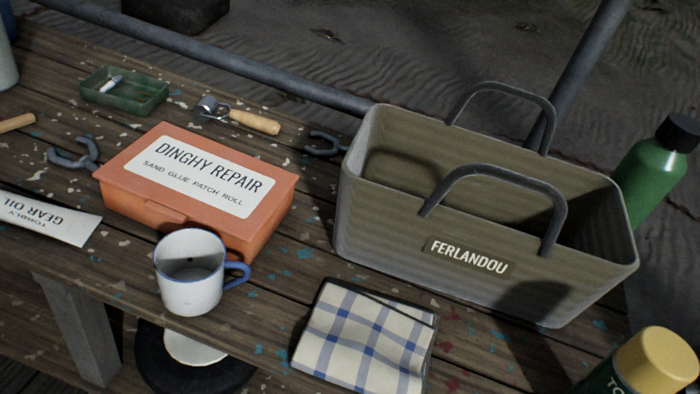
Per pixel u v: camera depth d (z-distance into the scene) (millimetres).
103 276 604
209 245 606
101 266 614
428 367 598
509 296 664
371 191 593
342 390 563
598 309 743
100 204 687
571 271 597
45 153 736
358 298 648
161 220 651
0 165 700
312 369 560
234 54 977
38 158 726
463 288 679
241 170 702
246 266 581
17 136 750
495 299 677
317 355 565
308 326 597
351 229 654
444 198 805
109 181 634
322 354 566
